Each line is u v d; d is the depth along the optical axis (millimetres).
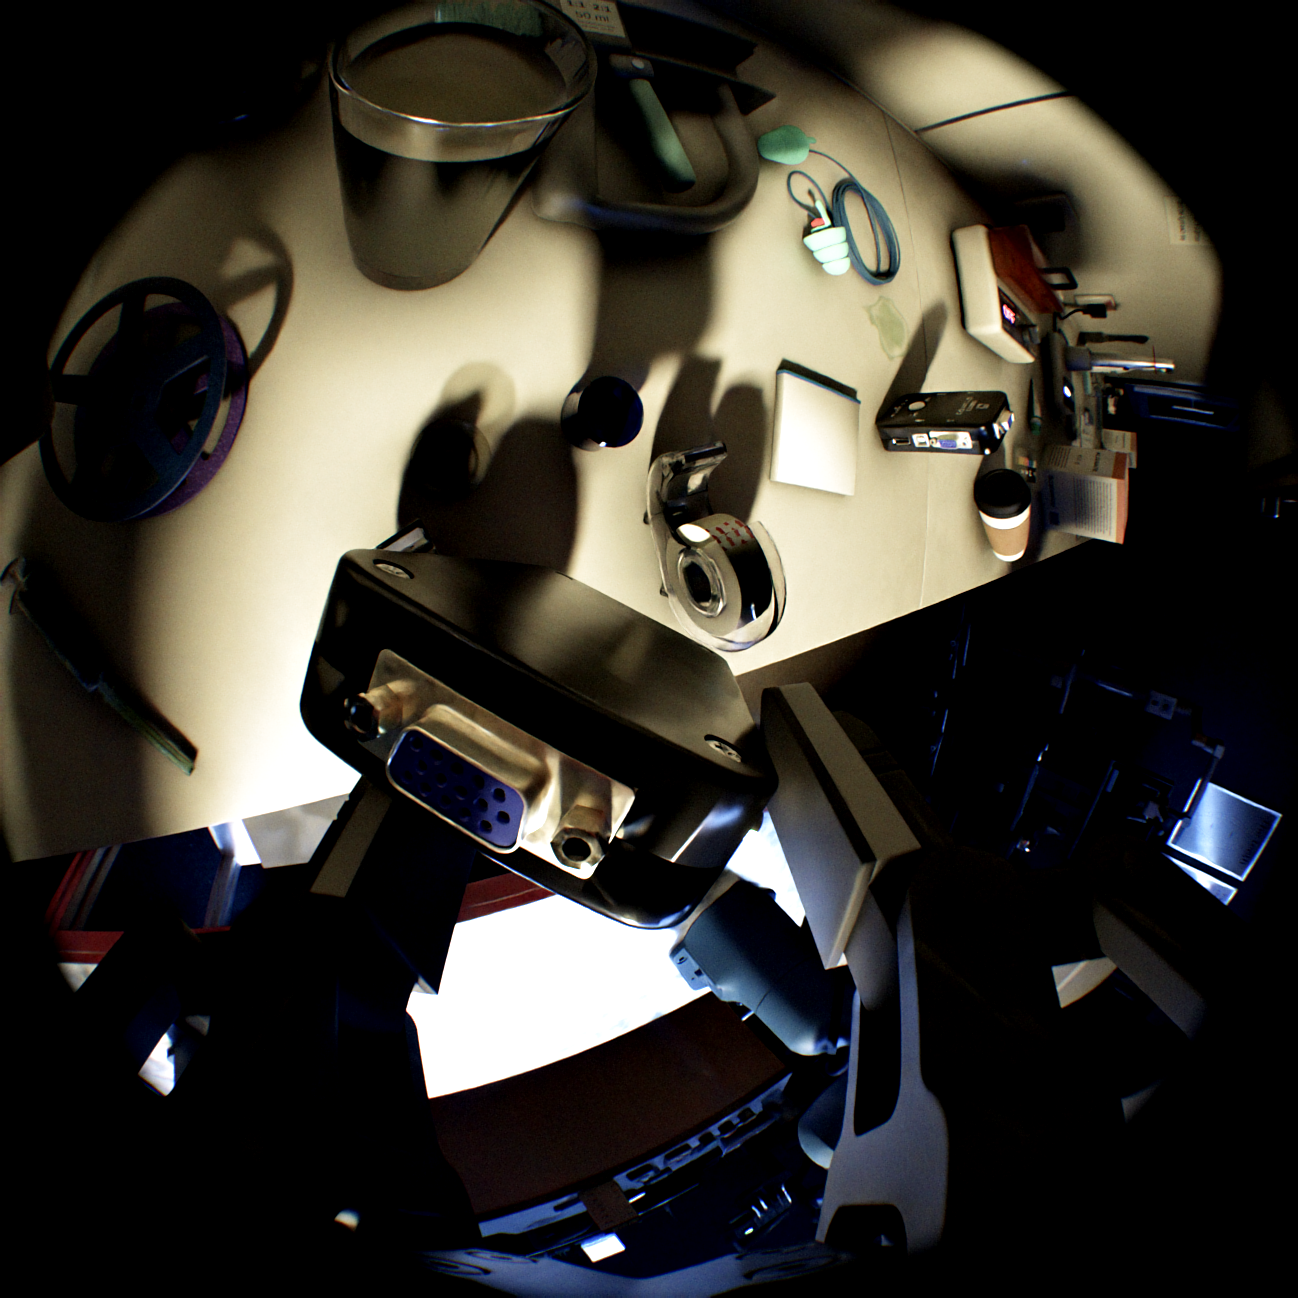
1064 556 1915
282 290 119
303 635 166
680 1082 922
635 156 171
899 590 386
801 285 249
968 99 180
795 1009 417
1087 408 772
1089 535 559
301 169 98
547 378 193
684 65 133
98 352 76
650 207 166
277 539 151
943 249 324
